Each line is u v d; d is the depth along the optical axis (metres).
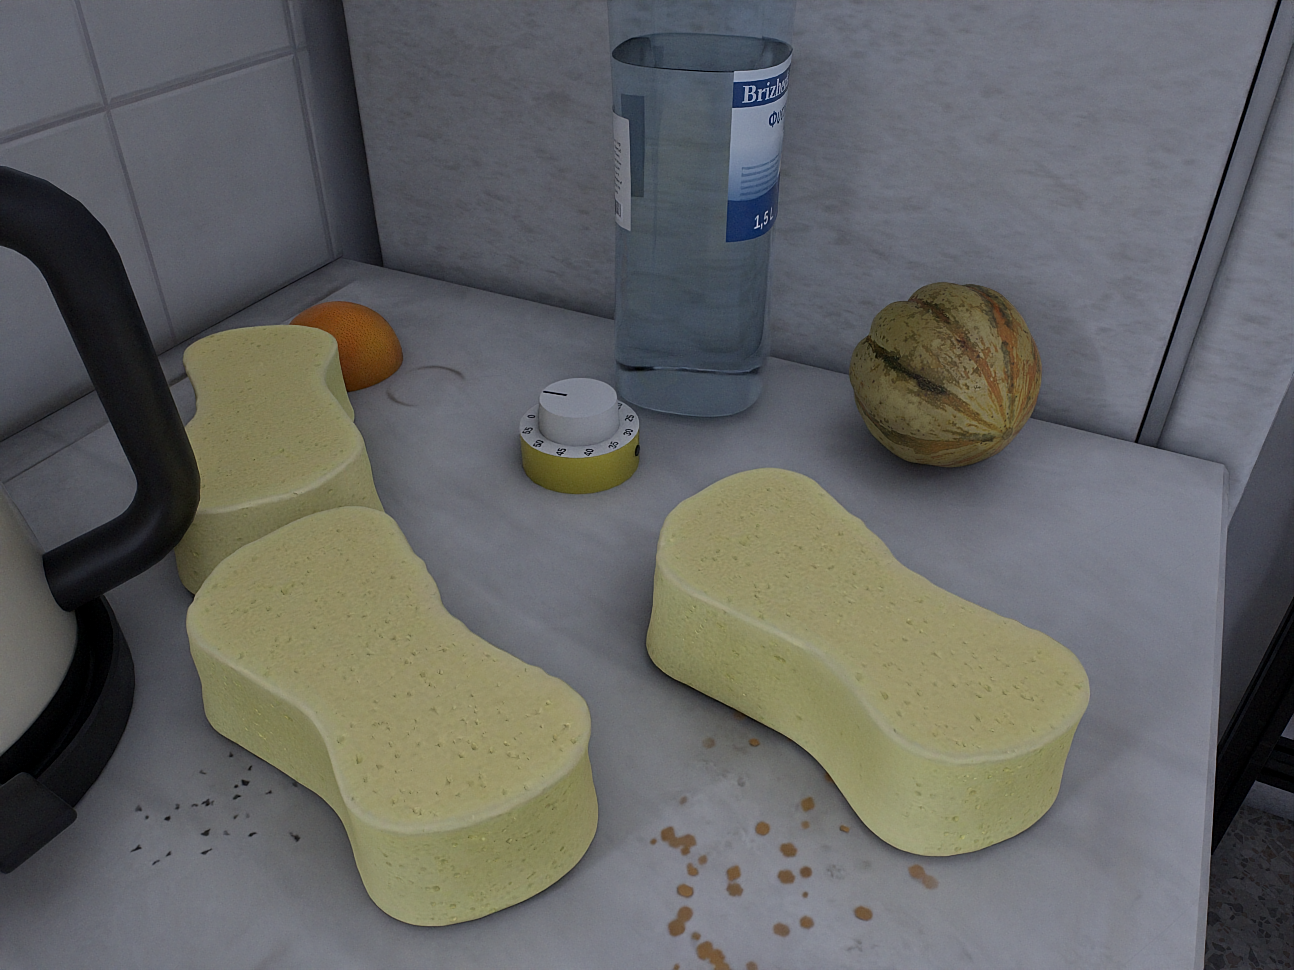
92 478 0.515
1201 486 0.515
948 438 0.479
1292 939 1.228
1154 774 0.366
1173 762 0.370
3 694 0.327
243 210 0.653
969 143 0.516
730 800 0.357
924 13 0.492
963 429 0.476
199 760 0.369
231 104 0.621
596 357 0.623
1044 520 0.491
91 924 0.314
